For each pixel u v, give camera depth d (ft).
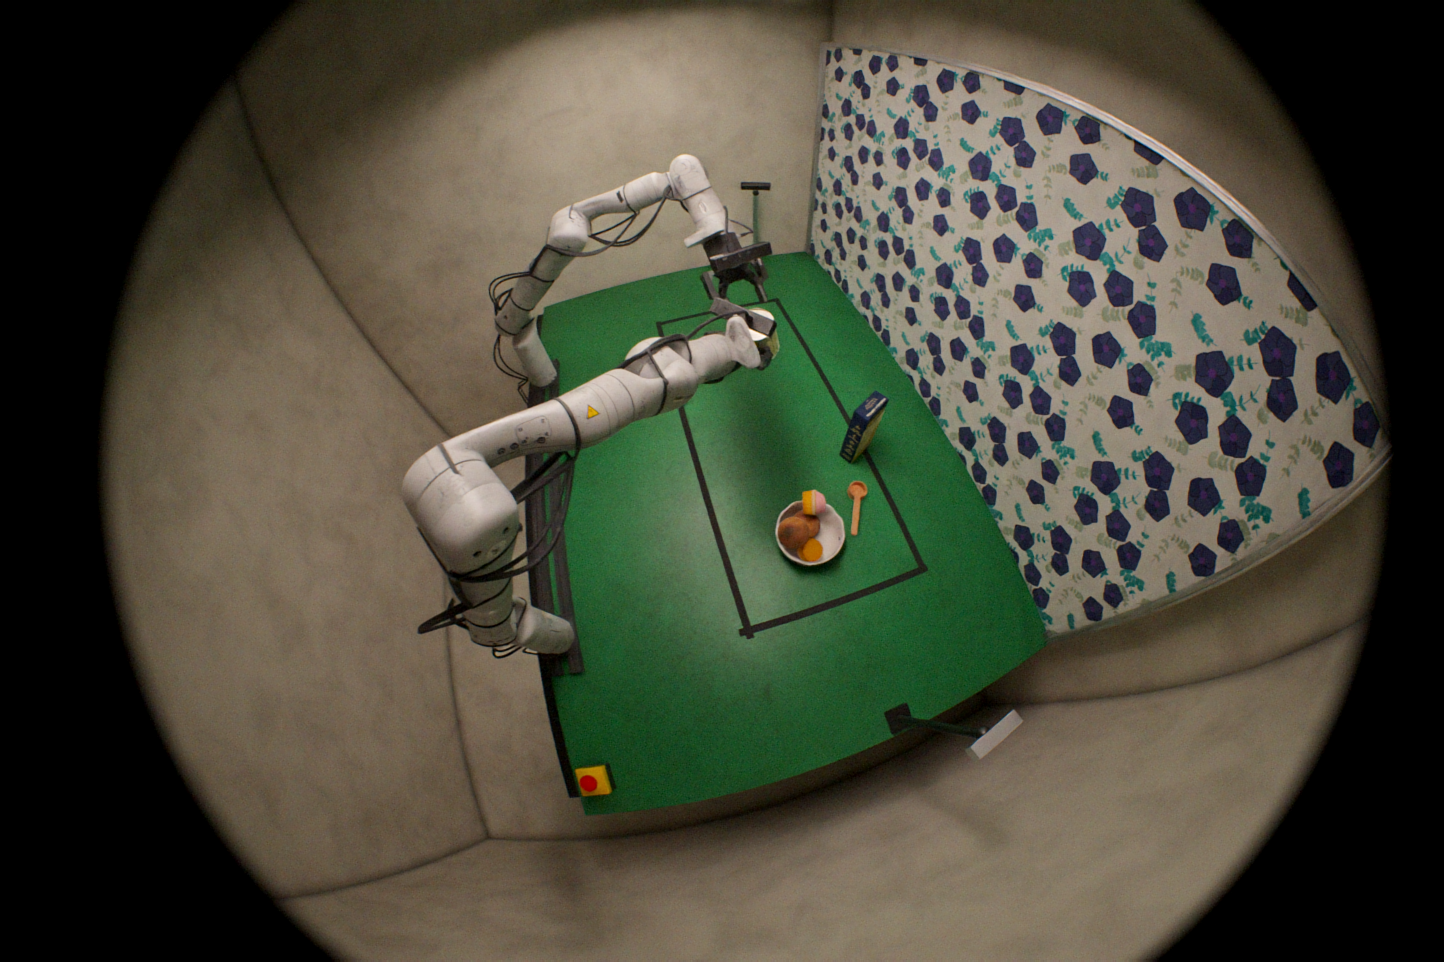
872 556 3.162
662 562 3.167
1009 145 1.754
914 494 3.456
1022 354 2.494
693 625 2.893
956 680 2.557
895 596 2.970
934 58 1.779
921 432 3.823
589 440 1.332
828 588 3.033
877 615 2.896
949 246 2.858
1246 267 0.581
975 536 3.209
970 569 3.049
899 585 3.018
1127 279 1.390
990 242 2.390
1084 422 2.058
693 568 3.141
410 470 0.850
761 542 3.254
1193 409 1.174
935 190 2.703
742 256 2.230
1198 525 1.205
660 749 2.368
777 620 2.907
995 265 2.442
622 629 2.865
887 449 3.719
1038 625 2.711
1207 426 1.093
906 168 2.909
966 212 2.488
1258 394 0.714
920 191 2.889
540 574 3.001
